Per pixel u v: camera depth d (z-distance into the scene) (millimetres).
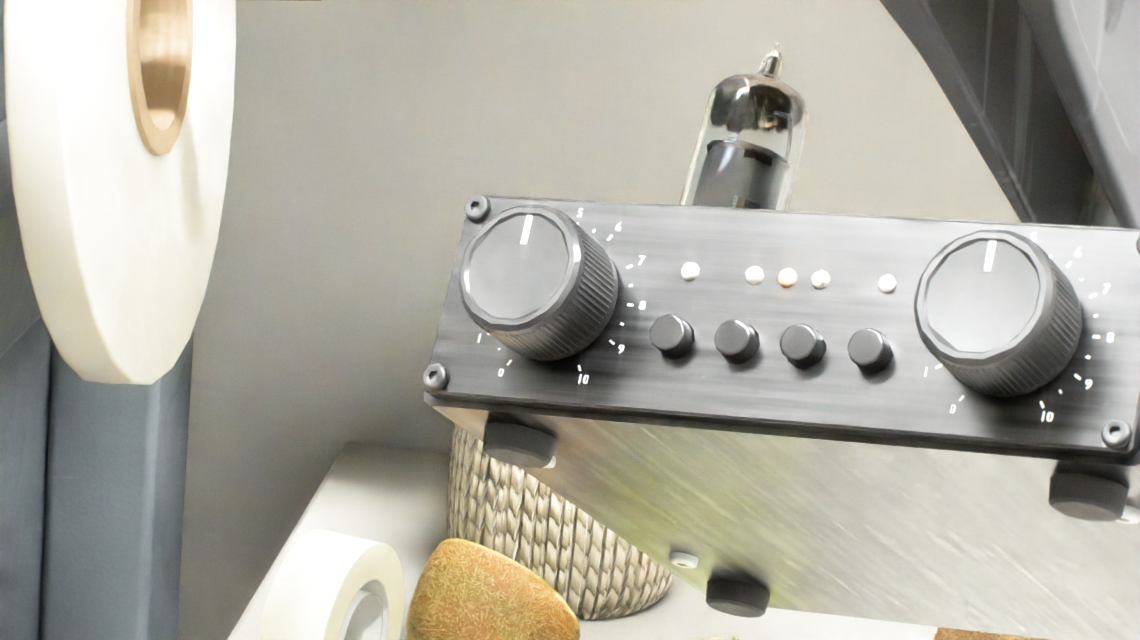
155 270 817
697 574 612
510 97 1138
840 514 546
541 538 1017
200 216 862
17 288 910
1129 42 525
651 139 1136
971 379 484
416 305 1162
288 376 1175
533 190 1146
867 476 519
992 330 479
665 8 1123
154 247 815
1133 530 515
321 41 1141
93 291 761
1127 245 491
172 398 1085
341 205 1155
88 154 754
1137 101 525
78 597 1087
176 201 836
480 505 1025
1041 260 479
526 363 529
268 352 1173
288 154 1153
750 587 610
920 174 1128
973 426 491
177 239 838
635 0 1124
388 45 1138
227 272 1167
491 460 1019
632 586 1031
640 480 554
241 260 1165
